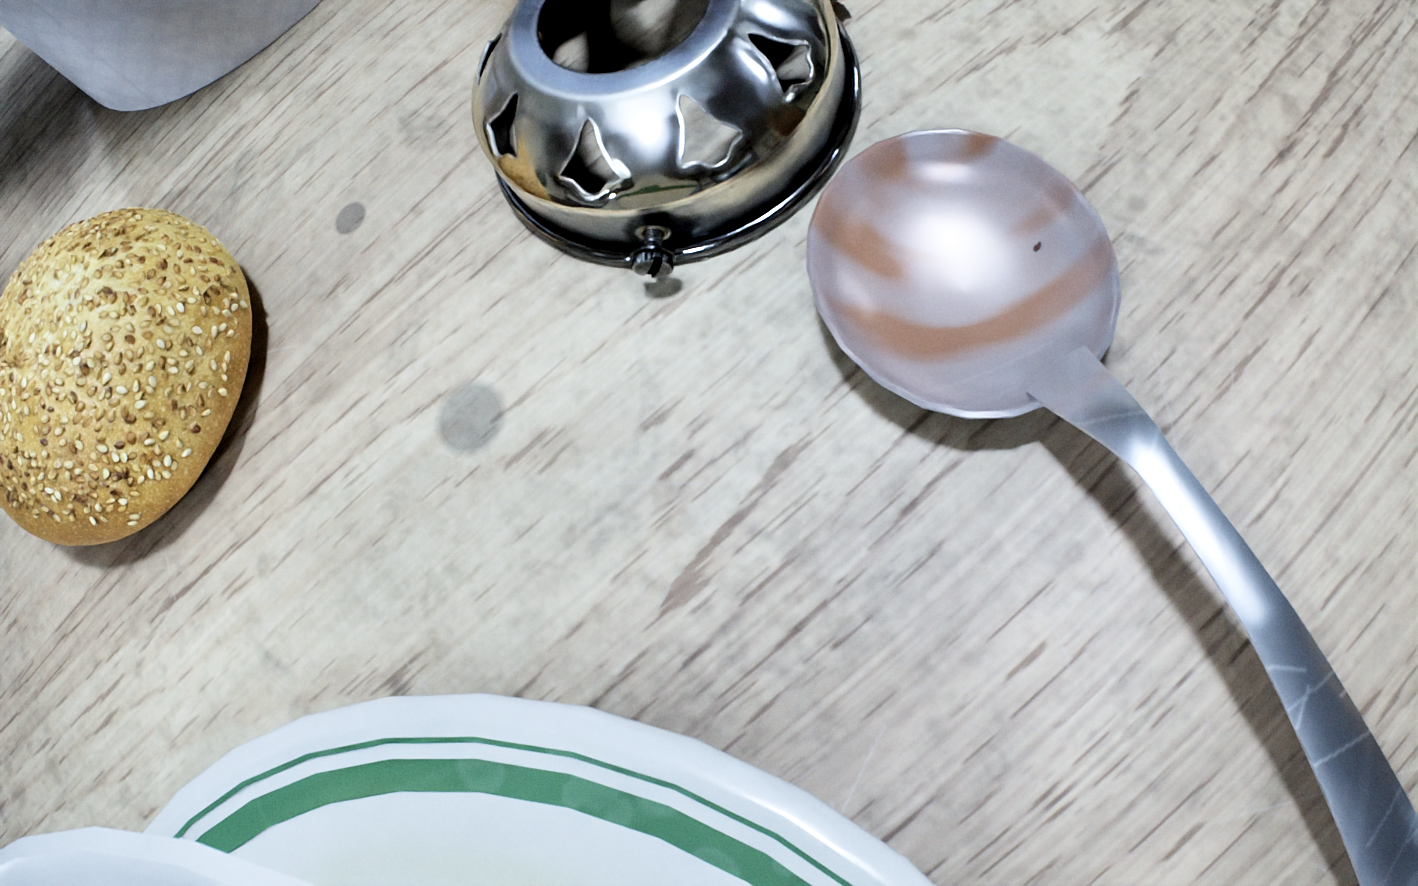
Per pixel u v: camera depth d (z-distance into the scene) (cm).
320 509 16.7
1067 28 15.3
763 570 14.2
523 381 16.2
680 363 15.5
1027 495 13.4
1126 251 13.9
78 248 16.0
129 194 21.2
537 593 15.1
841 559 13.9
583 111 14.2
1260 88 13.9
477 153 18.0
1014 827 12.1
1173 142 14.1
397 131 18.8
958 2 16.0
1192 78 14.3
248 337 17.4
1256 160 13.6
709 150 16.5
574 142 14.4
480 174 17.8
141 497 16.1
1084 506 13.1
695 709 13.8
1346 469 11.9
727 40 13.7
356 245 18.2
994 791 12.3
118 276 15.6
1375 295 12.4
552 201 15.2
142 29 19.0
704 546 14.5
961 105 15.4
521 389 16.2
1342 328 12.5
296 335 18.0
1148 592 12.4
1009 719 12.5
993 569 13.2
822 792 13.0
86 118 23.1
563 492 15.4
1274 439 12.4
